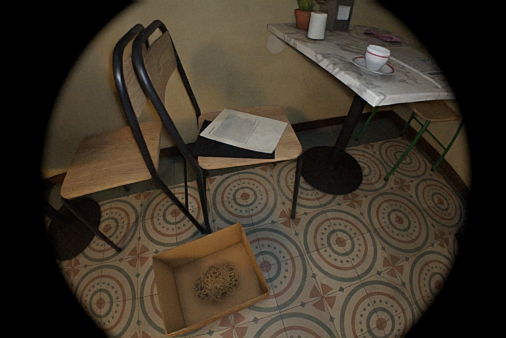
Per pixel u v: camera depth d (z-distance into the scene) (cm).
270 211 103.3
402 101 40.0
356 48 57.9
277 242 92.7
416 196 108.3
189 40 81.0
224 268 80.3
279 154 66.4
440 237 91.0
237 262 86.5
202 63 90.9
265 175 118.9
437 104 93.2
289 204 106.0
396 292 76.4
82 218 64.6
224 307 74.9
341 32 71.7
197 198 108.6
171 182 115.7
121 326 67.9
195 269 84.4
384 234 94.1
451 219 97.3
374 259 86.4
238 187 113.3
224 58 92.0
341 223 98.6
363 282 80.2
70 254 84.0
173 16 71.3
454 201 105.0
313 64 106.8
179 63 65.0
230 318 72.7
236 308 58.0
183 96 101.4
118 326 67.7
